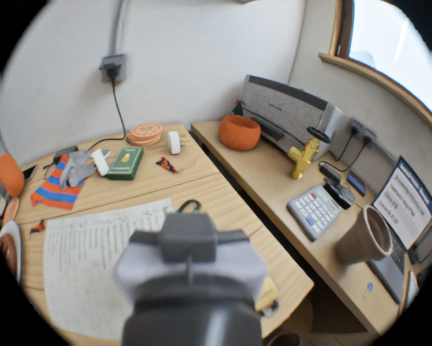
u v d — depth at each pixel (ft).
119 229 0.498
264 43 1.383
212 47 1.164
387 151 0.890
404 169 0.457
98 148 0.933
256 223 0.694
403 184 0.456
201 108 1.643
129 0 0.363
